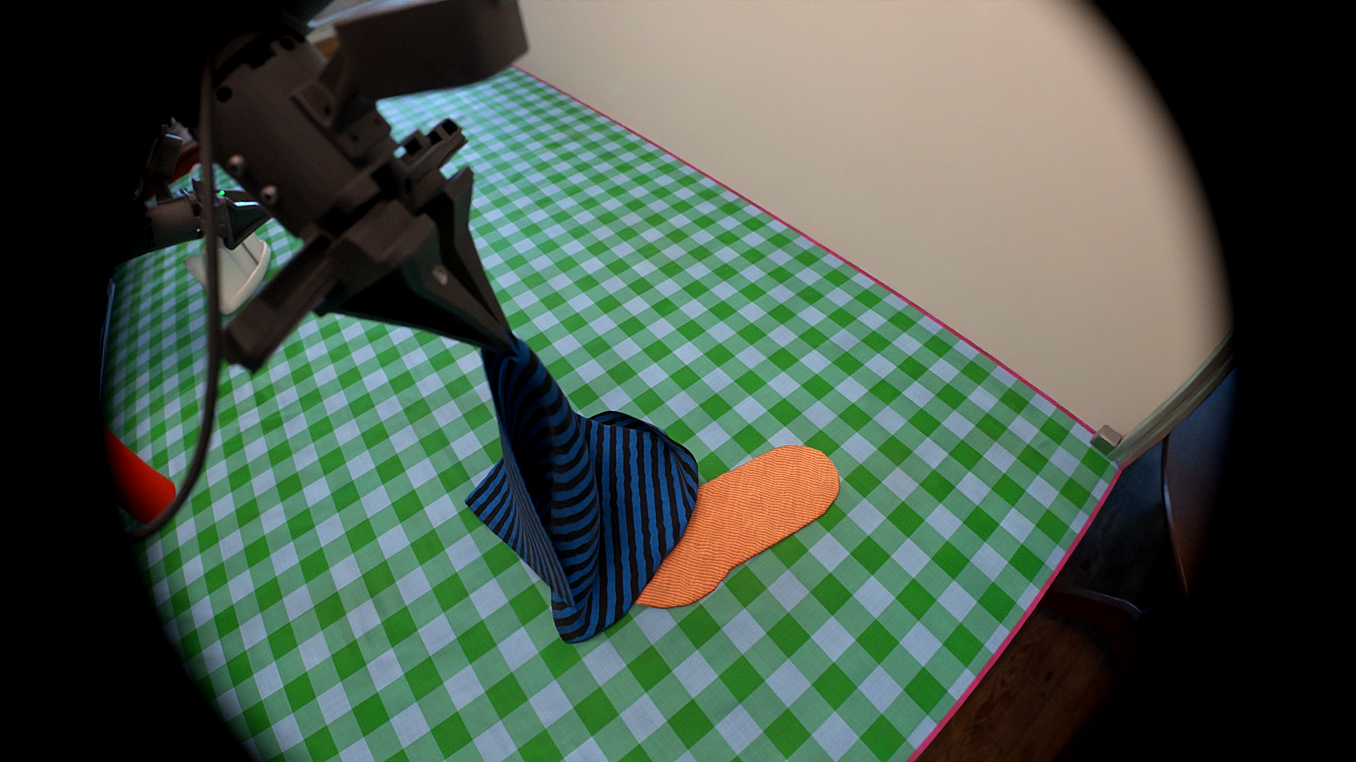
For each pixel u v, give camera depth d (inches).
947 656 13.14
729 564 14.96
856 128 19.16
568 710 12.79
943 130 16.36
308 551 15.61
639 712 12.73
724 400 18.82
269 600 14.56
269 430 18.67
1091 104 12.13
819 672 13.15
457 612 14.44
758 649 13.61
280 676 13.13
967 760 35.00
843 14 16.77
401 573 15.17
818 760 11.82
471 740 12.31
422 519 16.29
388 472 17.41
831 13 17.11
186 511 16.46
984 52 13.80
